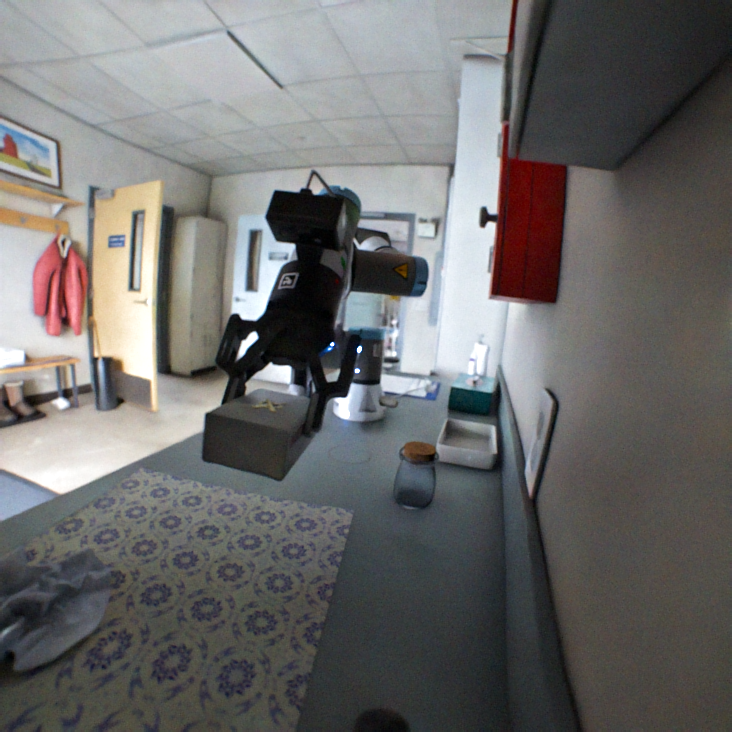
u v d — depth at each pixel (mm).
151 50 1778
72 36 1784
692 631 95
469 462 628
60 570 276
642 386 165
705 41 110
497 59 1159
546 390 402
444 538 424
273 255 4169
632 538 142
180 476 489
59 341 2838
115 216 2814
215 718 190
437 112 2476
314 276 351
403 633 276
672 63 119
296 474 551
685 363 125
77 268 2765
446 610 306
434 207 3737
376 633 274
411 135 2970
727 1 99
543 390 409
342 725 194
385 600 316
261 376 4461
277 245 4145
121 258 2849
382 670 237
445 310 1388
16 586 248
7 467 1755
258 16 1539
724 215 107
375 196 3888
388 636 272
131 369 2993
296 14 1514
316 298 344
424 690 222
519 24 165
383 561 374
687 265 129
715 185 113
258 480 517
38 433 2199
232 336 342
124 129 2831
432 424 846
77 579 261
